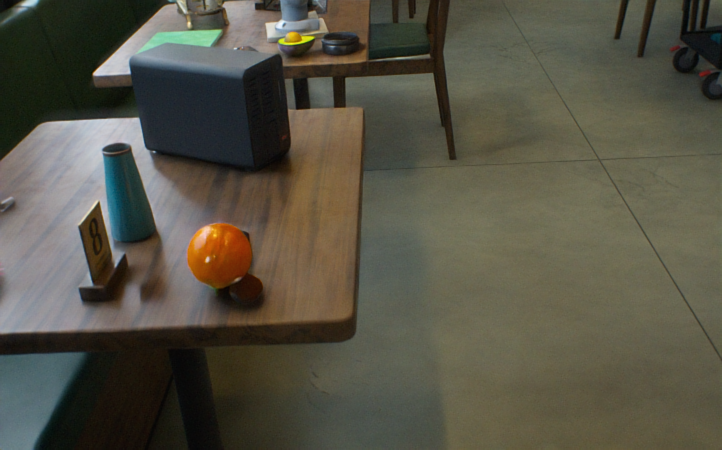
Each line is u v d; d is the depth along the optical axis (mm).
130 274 999
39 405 1232
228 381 1984
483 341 2074
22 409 1225
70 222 1137
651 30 4615
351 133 1385
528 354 2016
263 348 2098
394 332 2130
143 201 1068
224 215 1131
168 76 1247
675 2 5175
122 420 1523
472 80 3979
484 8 5309
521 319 2151
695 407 1812
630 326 2097
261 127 1244
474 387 1914
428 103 3714
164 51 1292
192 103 1247
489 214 2699
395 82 4017
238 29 2084
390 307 2236
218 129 1244
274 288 952
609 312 2158
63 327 903
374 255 2497
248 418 1860
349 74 1779
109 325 901
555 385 1905
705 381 1889
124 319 910
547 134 3301
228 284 929
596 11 5077
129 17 2704
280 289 949
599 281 2296
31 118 1927
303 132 1402
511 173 2981
